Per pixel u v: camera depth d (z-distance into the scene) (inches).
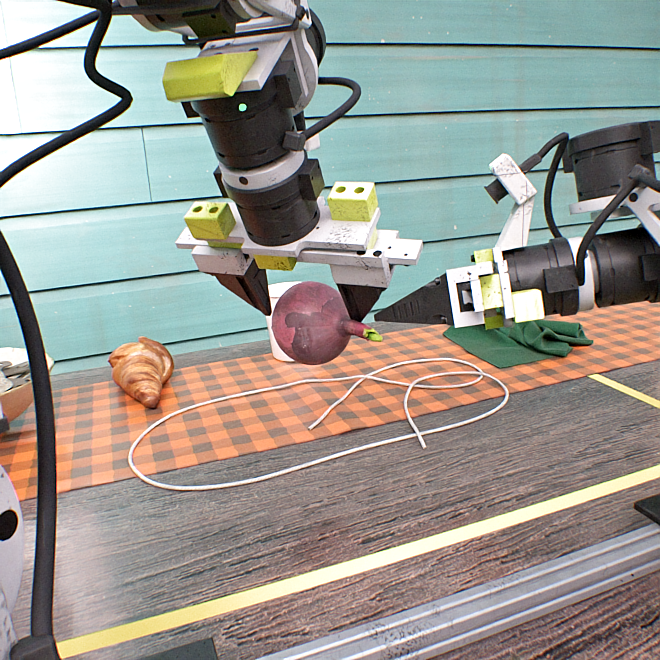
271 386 28.38
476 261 18.83
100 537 17.74
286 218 16.62
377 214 17.36
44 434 8.10
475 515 17.74
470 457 21.03
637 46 49.20
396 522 17.66
